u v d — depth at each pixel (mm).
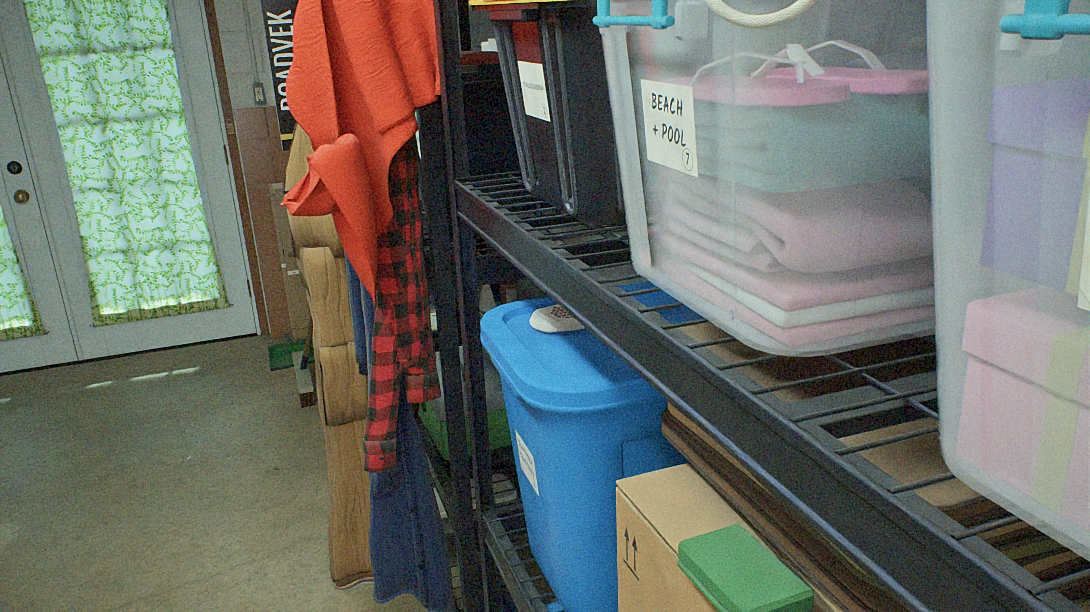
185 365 4408
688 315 1437
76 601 2643
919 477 654
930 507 500
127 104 4203
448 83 1425
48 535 2993
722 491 866
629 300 867
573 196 1116
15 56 3994
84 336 4477
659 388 776
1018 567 445
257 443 3566
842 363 684
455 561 2744
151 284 4486
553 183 1191
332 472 2087
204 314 4648
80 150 4189
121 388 4169
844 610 693
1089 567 700
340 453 2043
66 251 4323
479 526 1710
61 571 2792
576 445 1217
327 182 1438
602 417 1202
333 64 1522
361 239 1495
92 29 4037
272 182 4511
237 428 3704
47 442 3664
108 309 4461
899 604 669
